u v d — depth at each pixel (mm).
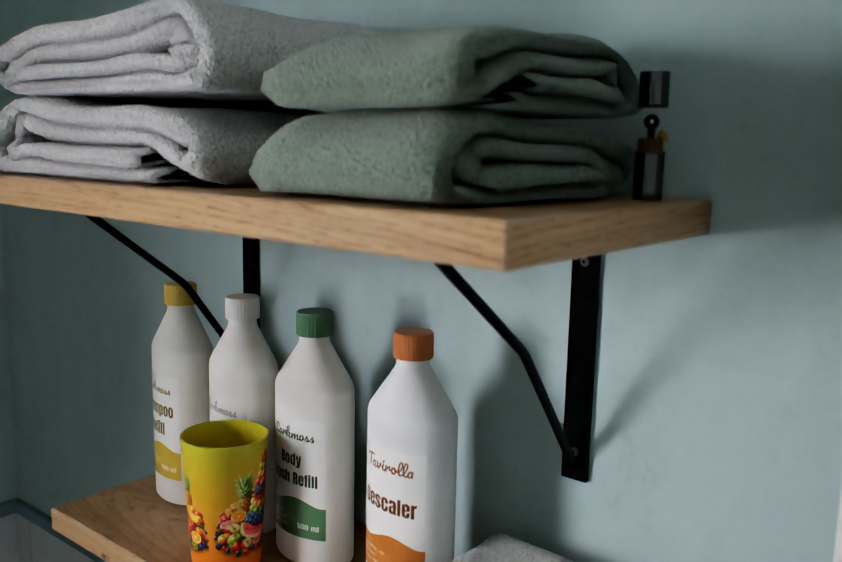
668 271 642
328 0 834
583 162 569
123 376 1162
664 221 550
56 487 1329
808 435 591
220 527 761
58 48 708
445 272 536
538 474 740
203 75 588
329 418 761
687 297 635
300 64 523
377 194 490
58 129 721
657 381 658
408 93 471
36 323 1308
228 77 593
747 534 627
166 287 902
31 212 1276
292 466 782
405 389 694
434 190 463
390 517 708
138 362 1134
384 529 714
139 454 1159
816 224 571
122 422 1178
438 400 693
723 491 635
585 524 715
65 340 1255
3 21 1262
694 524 653
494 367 757
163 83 609
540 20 687
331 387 760
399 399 694
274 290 938
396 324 827
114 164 649
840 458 579
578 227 462
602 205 524
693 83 613
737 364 617
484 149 484
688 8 609
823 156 563
